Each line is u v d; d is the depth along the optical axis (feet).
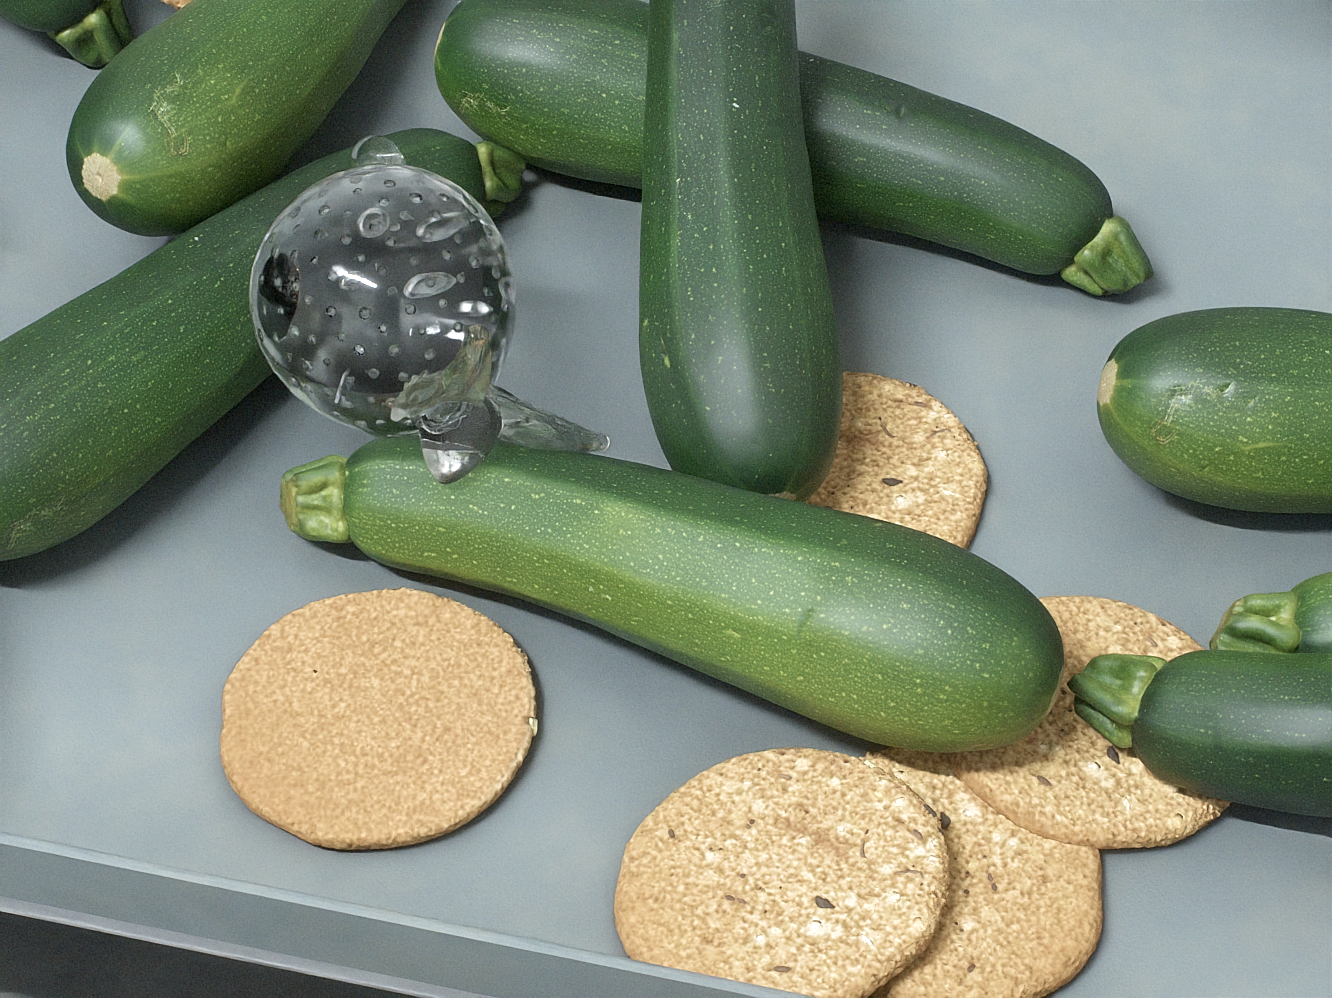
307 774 2.657
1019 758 2.662
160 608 2.790
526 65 2.997
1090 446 2.915
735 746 2.708
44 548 2.765
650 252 2.825
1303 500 2.790
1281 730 2.564
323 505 2.776
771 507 2.643
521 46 2.999
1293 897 2.623
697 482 2.685
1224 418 2.742
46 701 2.728
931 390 2.954
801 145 2.856
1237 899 2.621
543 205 3.093
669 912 2.574
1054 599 2.771
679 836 2.619
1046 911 2.585
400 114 3.167
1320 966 2.583
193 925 2.566
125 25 3.195
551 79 2.994
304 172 2.935
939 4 3.273
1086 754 2.670
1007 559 2.834
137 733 2.709
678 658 2.675
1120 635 2.751
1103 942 2.594
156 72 2.881
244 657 2.727
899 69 3.214
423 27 3.244
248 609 2.791
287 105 2.952
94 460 2.735
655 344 2.788
